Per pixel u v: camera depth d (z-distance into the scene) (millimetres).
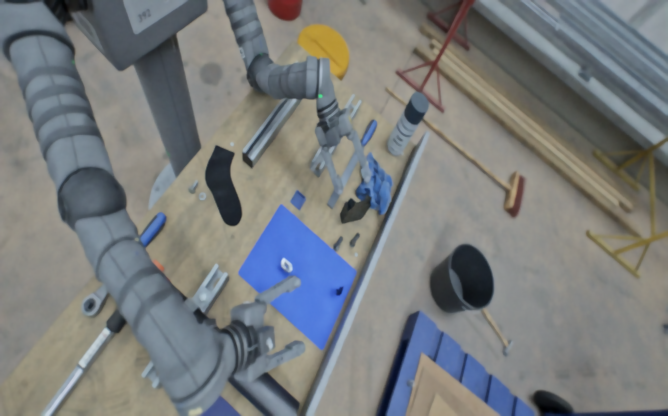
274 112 1002
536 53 2726
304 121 1071
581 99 2747
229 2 886
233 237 869
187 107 1120
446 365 1662
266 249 877
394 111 2416
